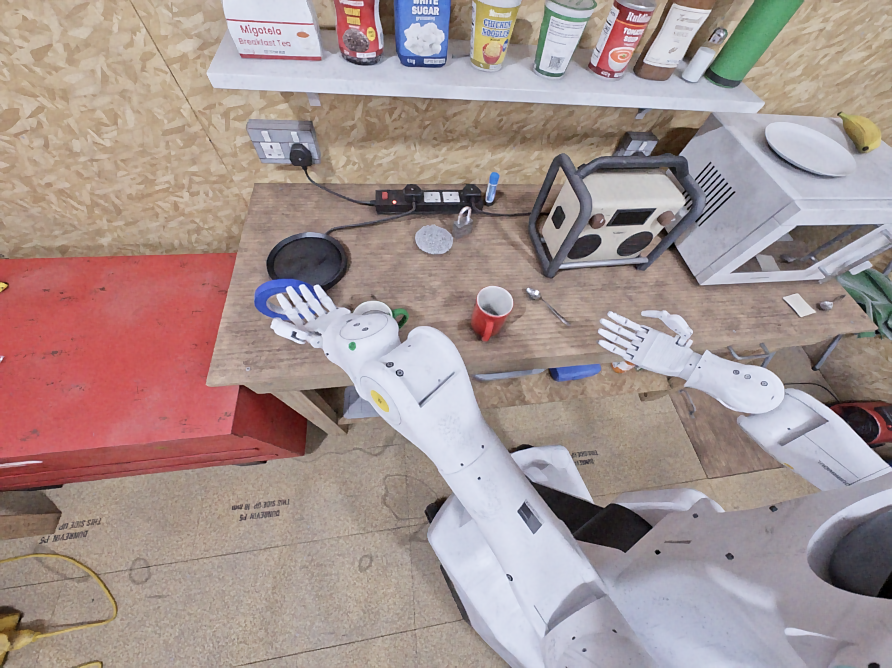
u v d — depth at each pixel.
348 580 1.143
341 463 1.323
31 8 0.542
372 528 1.225
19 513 1.136
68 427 0.707
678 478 1.435
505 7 0.511
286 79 0.520
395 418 0.324
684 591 0.323
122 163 0.789
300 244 0.763
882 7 0.699
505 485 0.334
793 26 0.711
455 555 0.900
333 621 1.086
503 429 1.460
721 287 0.861
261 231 0.790
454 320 0.723
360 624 1.089
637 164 0.642
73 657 0.982
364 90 0.549
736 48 0.626
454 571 0.885
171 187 0.861
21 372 0.752
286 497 1.245
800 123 0.789
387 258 0.790
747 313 0.826
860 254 0.798
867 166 0.719
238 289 0.704
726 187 0.752
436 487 1.317
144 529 1.152
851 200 0.647
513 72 0.608
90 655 0.988
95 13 0.557
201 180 0.854
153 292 0.888
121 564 1.099
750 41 0.609
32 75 0.619
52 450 0.683
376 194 0.846
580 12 0.515
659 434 1.525
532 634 0.834
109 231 0.958
